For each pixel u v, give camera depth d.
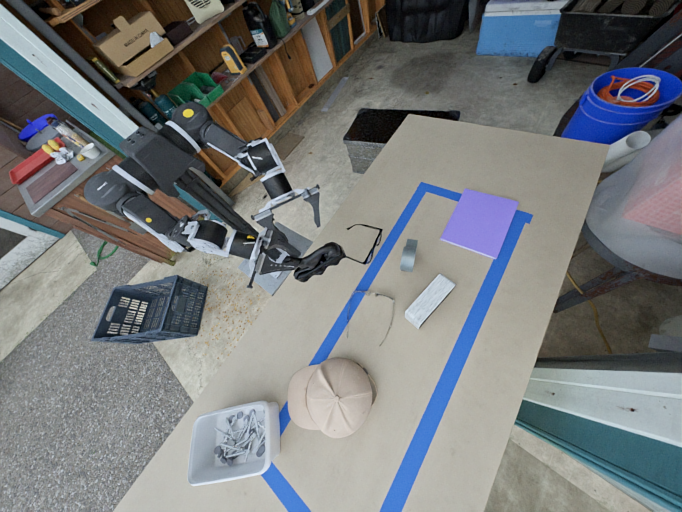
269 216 0.522
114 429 1.520
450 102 2.198
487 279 0.652
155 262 2.173
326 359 0.658
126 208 0.576
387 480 0.510
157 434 1.438
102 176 0.586
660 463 0.344
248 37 2.033
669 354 0.463
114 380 1.692
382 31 3.063
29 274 2.591
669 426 0.344
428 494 0.484
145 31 1.331
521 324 0.583
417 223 0.791
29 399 1.799
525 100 1.976
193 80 1.742
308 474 0.548
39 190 1.415
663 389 0.374
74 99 1.202
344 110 2.567
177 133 0.640
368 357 0.634
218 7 1.509
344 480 0.528
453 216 0.758
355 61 3.011
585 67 1.983
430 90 2.358
